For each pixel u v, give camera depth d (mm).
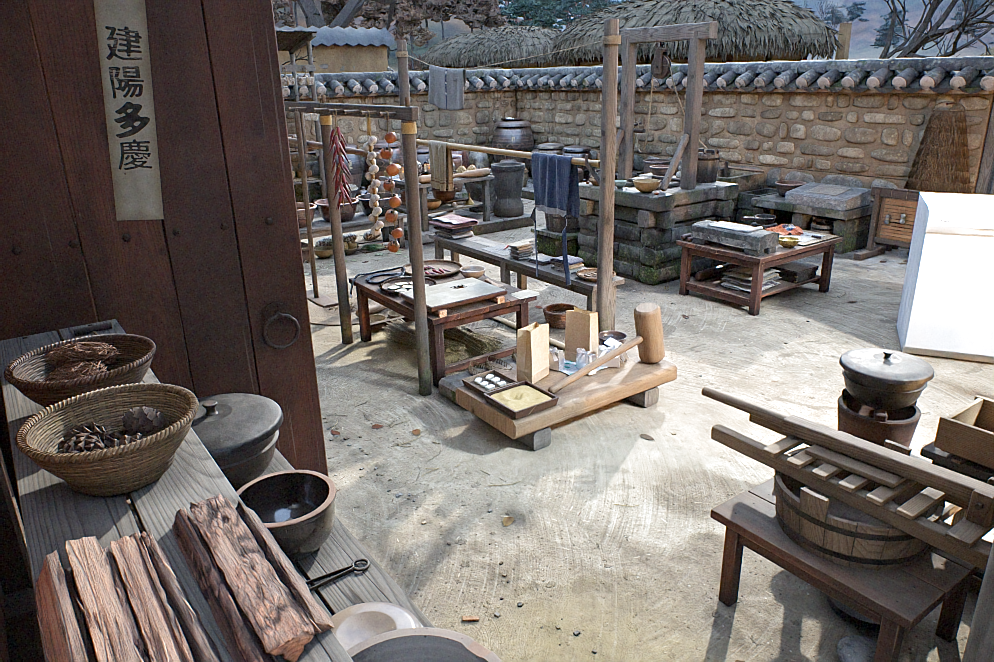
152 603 679
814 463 2294
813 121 7190
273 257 1871
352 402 3831
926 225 3962
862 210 6527
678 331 4743
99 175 1622
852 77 6669
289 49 8671
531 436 3271
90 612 656
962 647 2132
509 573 2497
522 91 10776
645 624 2252
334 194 4330
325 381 4103
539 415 3226
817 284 5680
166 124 1658
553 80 10010
